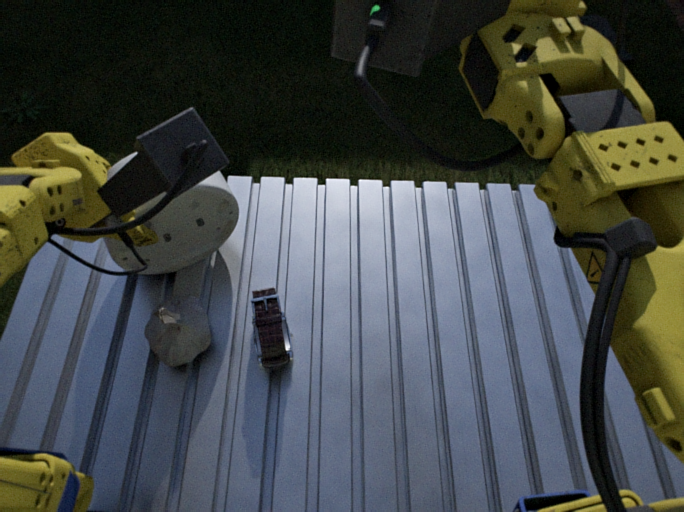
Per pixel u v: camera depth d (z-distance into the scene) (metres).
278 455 0.414
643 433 0.434
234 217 0.479
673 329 0.169
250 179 0.559
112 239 0.415
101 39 2.013
